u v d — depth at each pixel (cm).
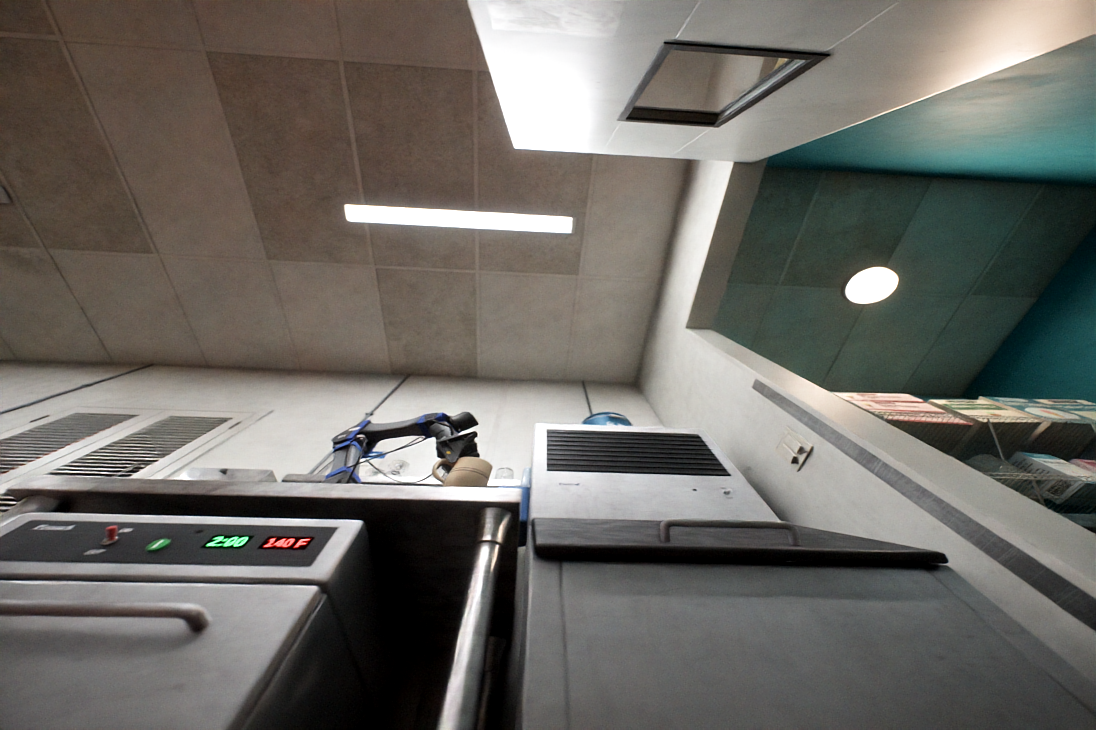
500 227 202.9
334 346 247.2
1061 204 208.3
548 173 197.1
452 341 246.5
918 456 75.1
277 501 61.8
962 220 211.9
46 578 46.5
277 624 42.0
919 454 75.9
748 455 123.9
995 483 67.2
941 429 167.6
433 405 215.6
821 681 38.5
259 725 37.3
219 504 62.0
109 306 231.1
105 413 185.1
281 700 40.6
